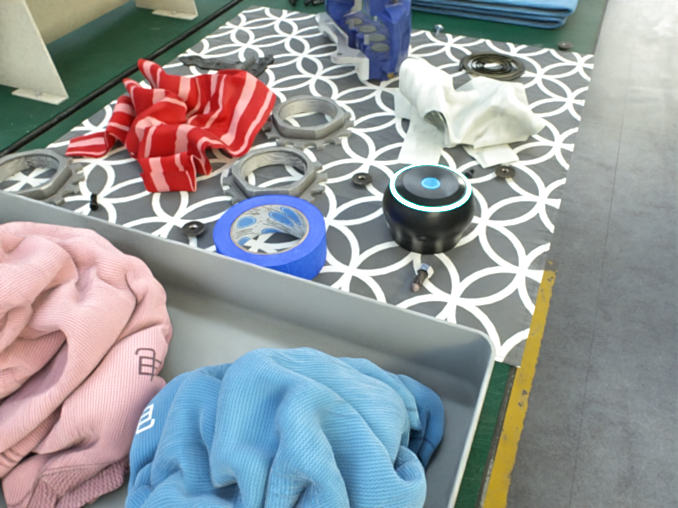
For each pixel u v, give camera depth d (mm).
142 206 697
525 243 640
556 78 927
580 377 1447
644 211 1924
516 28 1078
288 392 320
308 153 777
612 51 2831
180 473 332
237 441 316
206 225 669
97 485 429
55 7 971
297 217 629
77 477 425
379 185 722
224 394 330
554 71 945
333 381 355
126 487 439
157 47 1035
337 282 599
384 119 840
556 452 1302
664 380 1438
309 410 311
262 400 329
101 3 1083
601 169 2104
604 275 1708
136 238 561
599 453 1299
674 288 1666
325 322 528
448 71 950
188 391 360
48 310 410
